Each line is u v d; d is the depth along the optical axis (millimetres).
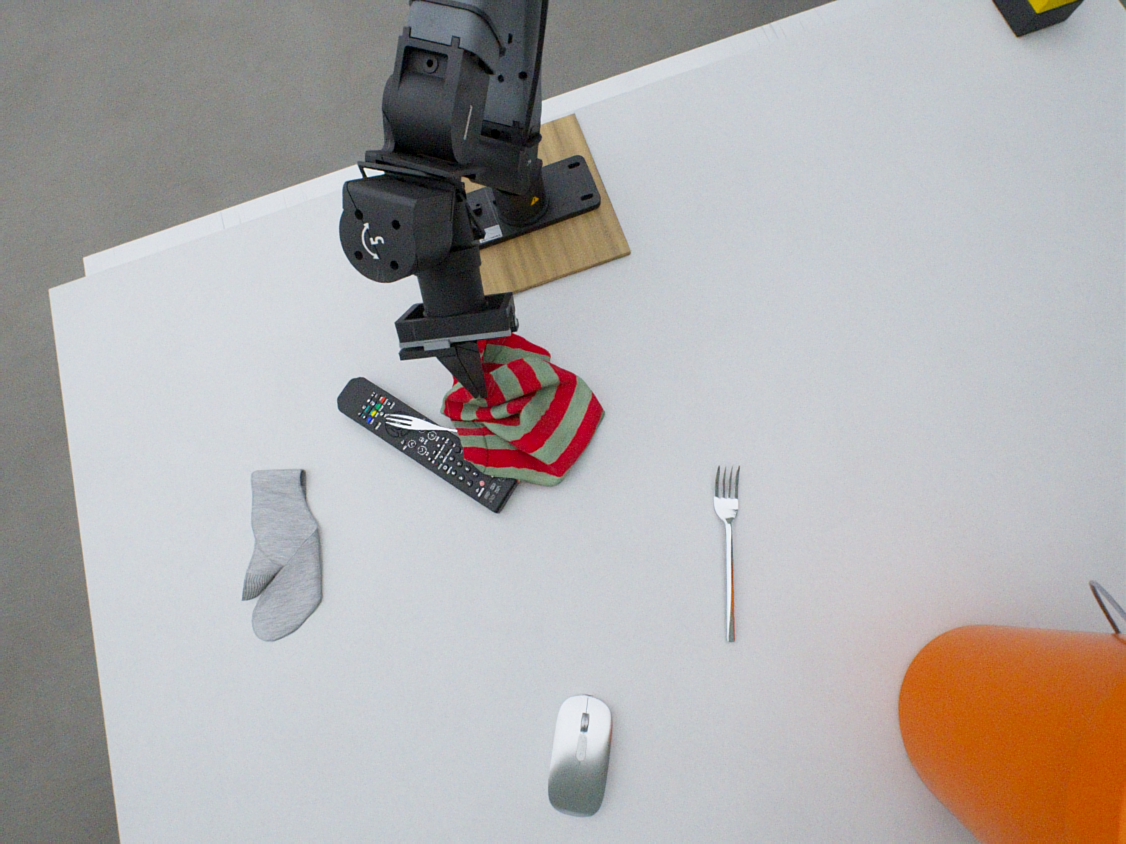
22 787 1307
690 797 531
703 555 578
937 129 665
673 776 536
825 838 516
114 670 594
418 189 385
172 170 1654
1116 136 647
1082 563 552
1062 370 594
